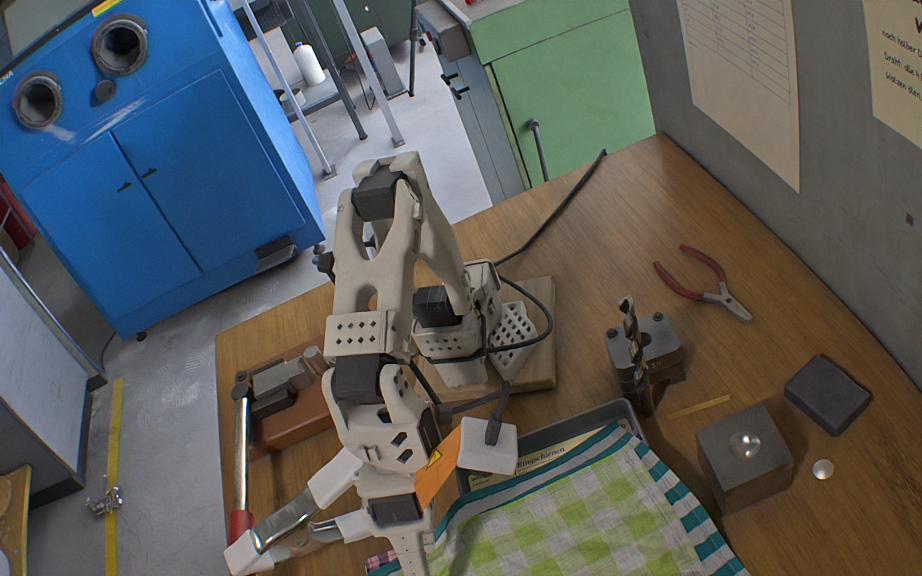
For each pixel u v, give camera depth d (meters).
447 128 2.926
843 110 0.487
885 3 0.364
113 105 1.962
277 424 0.694
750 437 0.501
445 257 0.541
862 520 0.452
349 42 3.479
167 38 1.901
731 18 0.590
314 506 0.520
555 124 1.406
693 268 0.703
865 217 0.521
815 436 0.523
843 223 0.562
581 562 0.488
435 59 3.497
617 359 0.594
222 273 2.446
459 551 0.528
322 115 3.434
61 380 2.126
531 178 1.467
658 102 0.870
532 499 0.547
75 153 1.989
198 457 1.996
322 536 0.566
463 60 1.481
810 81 0.516
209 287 2.463
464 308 0.565
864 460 0.488
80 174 2.036
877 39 0.396
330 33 3.419
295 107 2.733
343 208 0.497
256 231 2.373
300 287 2.445
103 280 2.287
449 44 1.292
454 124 2.933
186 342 2.432
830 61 0.473
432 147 2.850
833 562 0.439
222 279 2.461
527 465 0.595
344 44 3.478
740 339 0.621
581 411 0.624
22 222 3.686
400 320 0.455
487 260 0.679
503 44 1.270
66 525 1.938
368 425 0.451
